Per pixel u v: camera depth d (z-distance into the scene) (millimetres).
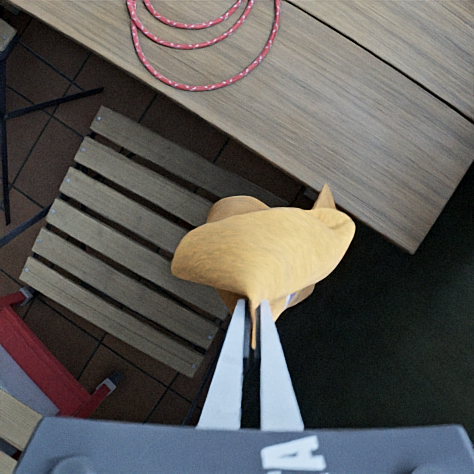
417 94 424
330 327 754
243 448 64
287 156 435
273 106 433
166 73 438
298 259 172
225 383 111
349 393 512
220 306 751
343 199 434
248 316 146
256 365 127
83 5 439
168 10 434
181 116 1188
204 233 185
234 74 434
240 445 64
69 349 1242
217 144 1186
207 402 104
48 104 1000
